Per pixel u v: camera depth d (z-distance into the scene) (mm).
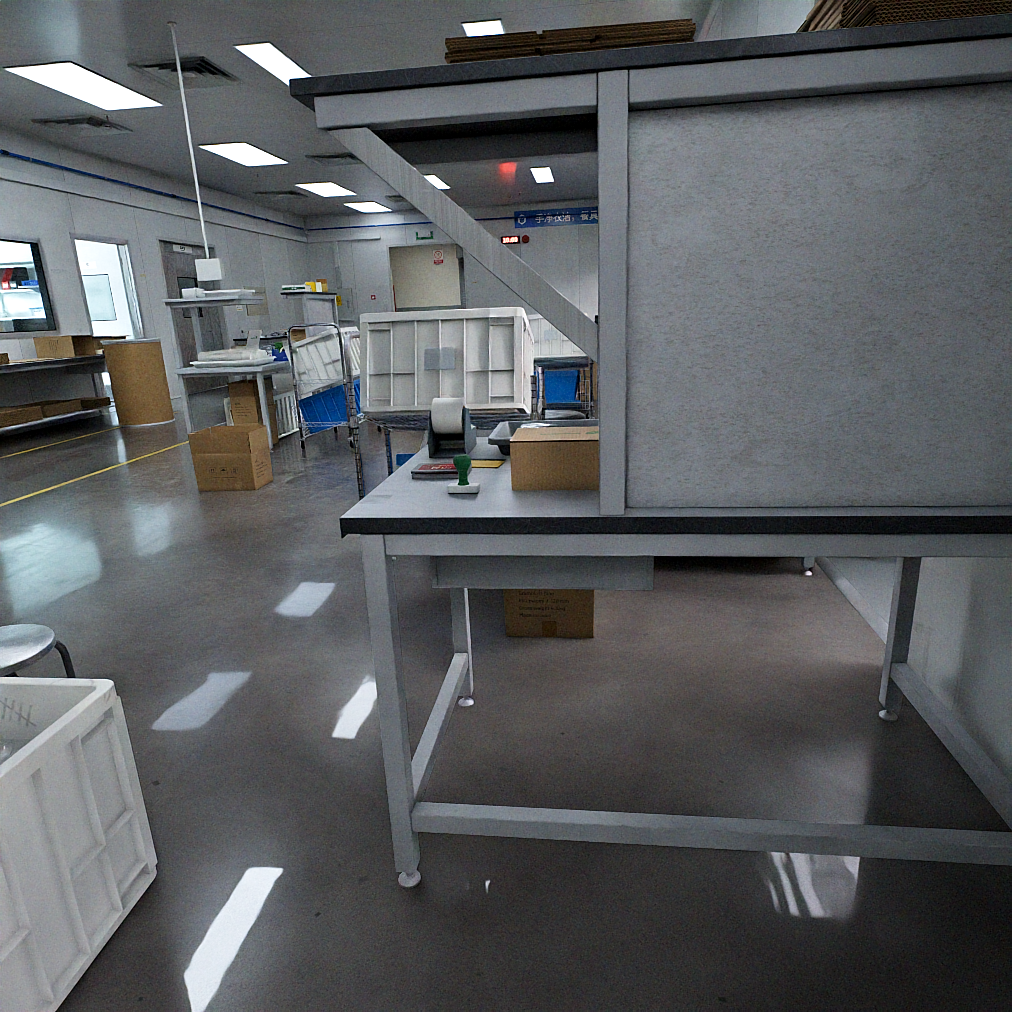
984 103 890
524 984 1128
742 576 2740
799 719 1801
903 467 1031
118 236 8908
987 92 886
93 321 9384
